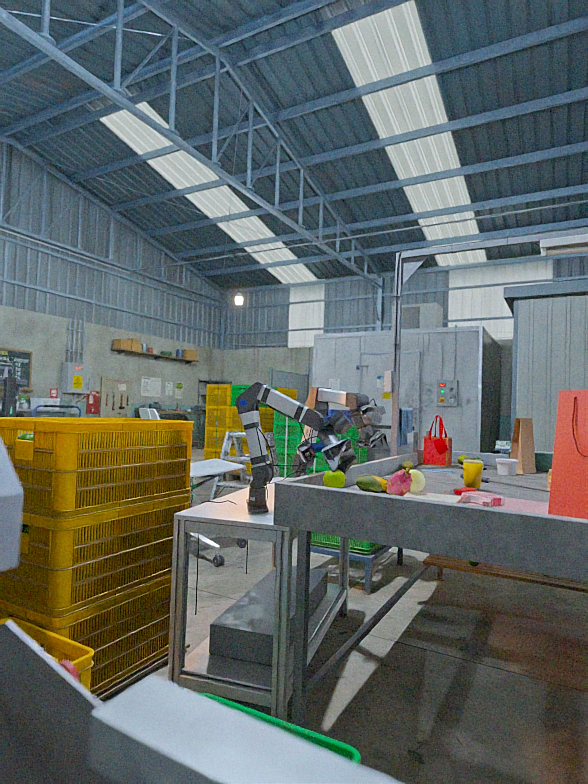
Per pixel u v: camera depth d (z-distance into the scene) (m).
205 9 5.446
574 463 1.239
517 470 2.512
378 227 9.697
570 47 5.632
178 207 9.922
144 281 11.111
